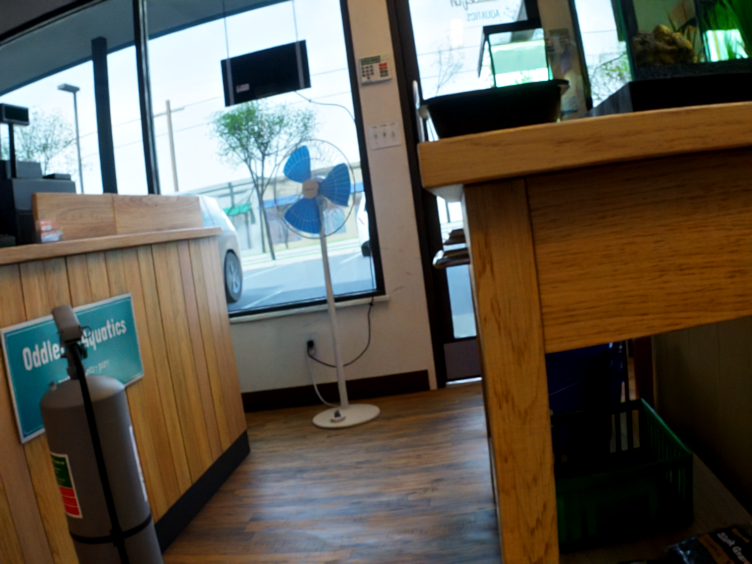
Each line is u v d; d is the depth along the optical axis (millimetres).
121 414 1254
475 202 518
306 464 2598
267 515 2130
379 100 3359
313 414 3334
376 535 1879
